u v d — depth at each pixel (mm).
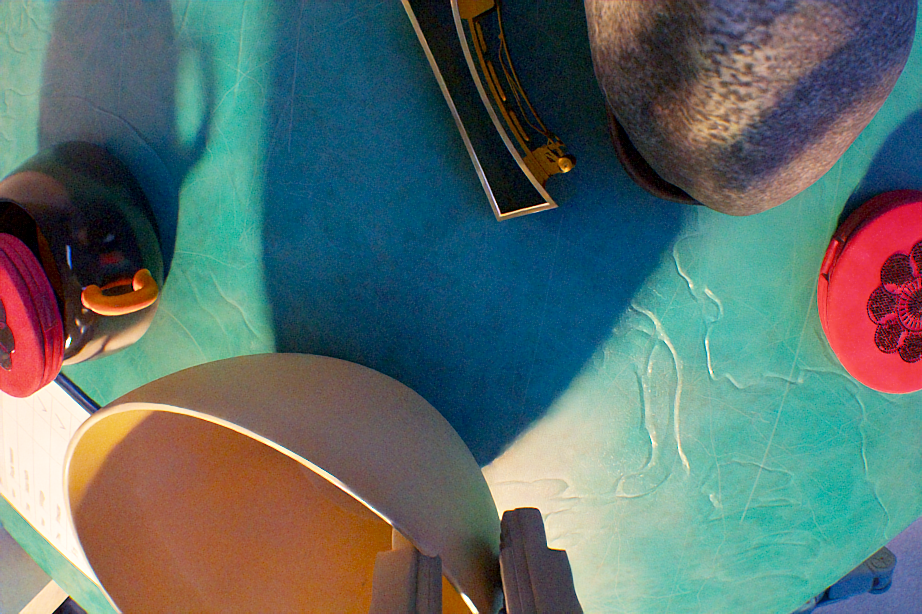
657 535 275
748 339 232
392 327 269
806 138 136
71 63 264
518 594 136
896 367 198
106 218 245
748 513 260
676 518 269
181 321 301
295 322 282
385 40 226
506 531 165
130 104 264
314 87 240
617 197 227
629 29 134
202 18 239
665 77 137
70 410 351
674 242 227
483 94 203
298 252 268
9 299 218
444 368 270
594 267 238
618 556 285
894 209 181
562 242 238
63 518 411
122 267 253
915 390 200
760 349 232
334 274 268
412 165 242
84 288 237
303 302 277
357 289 267
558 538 289
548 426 268
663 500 267
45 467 390
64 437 365
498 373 265
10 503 451
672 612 292
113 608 456
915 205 178
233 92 249
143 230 263
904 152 189
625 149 198
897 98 183
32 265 227
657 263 231
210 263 283
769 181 153
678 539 273
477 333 260
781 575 268
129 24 249
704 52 115
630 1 127
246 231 271
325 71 236
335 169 250
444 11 217
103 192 247
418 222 250
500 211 222
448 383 272
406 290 262
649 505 270
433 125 234
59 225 228
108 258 246
